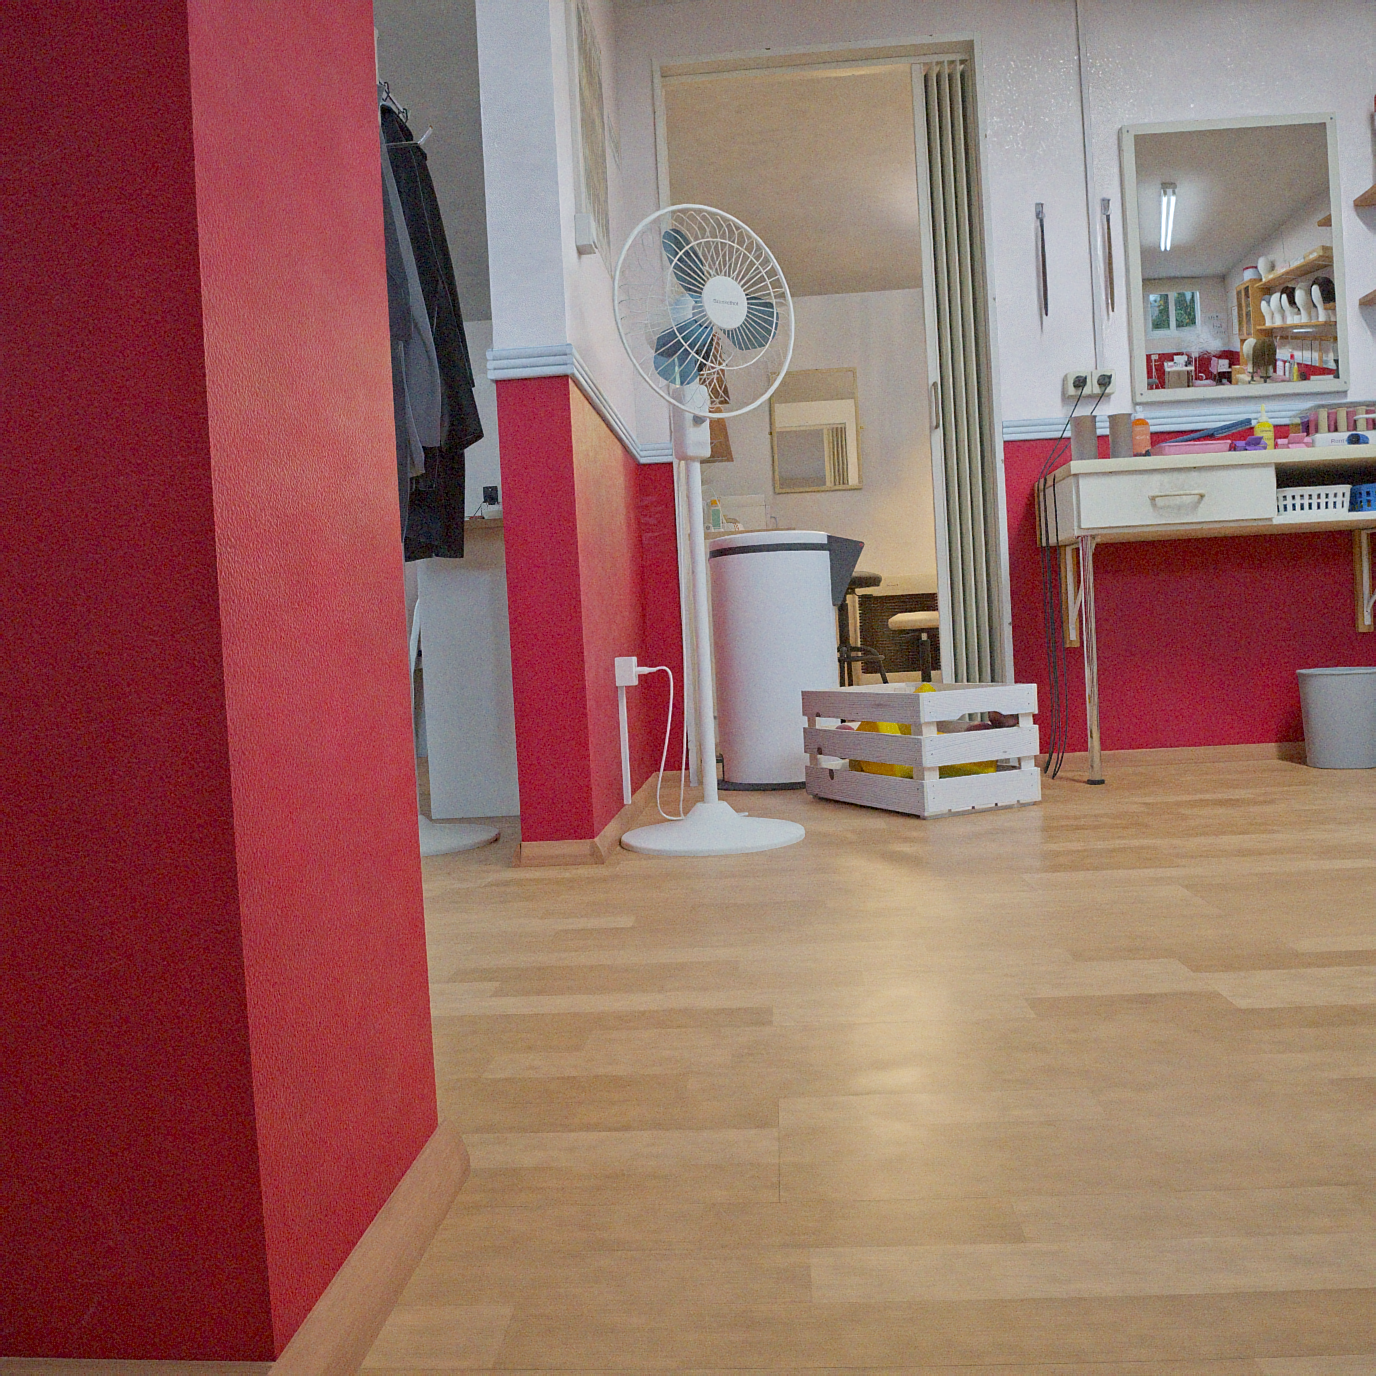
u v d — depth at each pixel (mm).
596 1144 952
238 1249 594
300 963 657
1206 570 3210
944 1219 797
